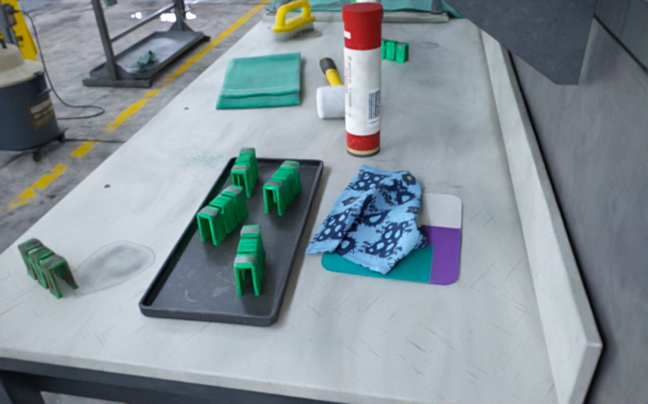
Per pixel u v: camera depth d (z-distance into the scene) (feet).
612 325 1.290
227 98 3.483
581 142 1.647
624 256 1.244
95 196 2.575
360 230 2.218
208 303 1.891
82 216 2.429
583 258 1.551
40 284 2.033
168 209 2.449
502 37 1.642
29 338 1.802
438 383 1.580
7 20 10.493
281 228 2.262
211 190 2.477
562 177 1.844
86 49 15.343
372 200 2.303
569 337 1.433
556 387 1.528
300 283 1.981
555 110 2.008
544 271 1.763
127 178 2.712
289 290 1.951
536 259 1.893
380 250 2.083
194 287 1.967
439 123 3.115
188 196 2.539
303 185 2.555
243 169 2.424
